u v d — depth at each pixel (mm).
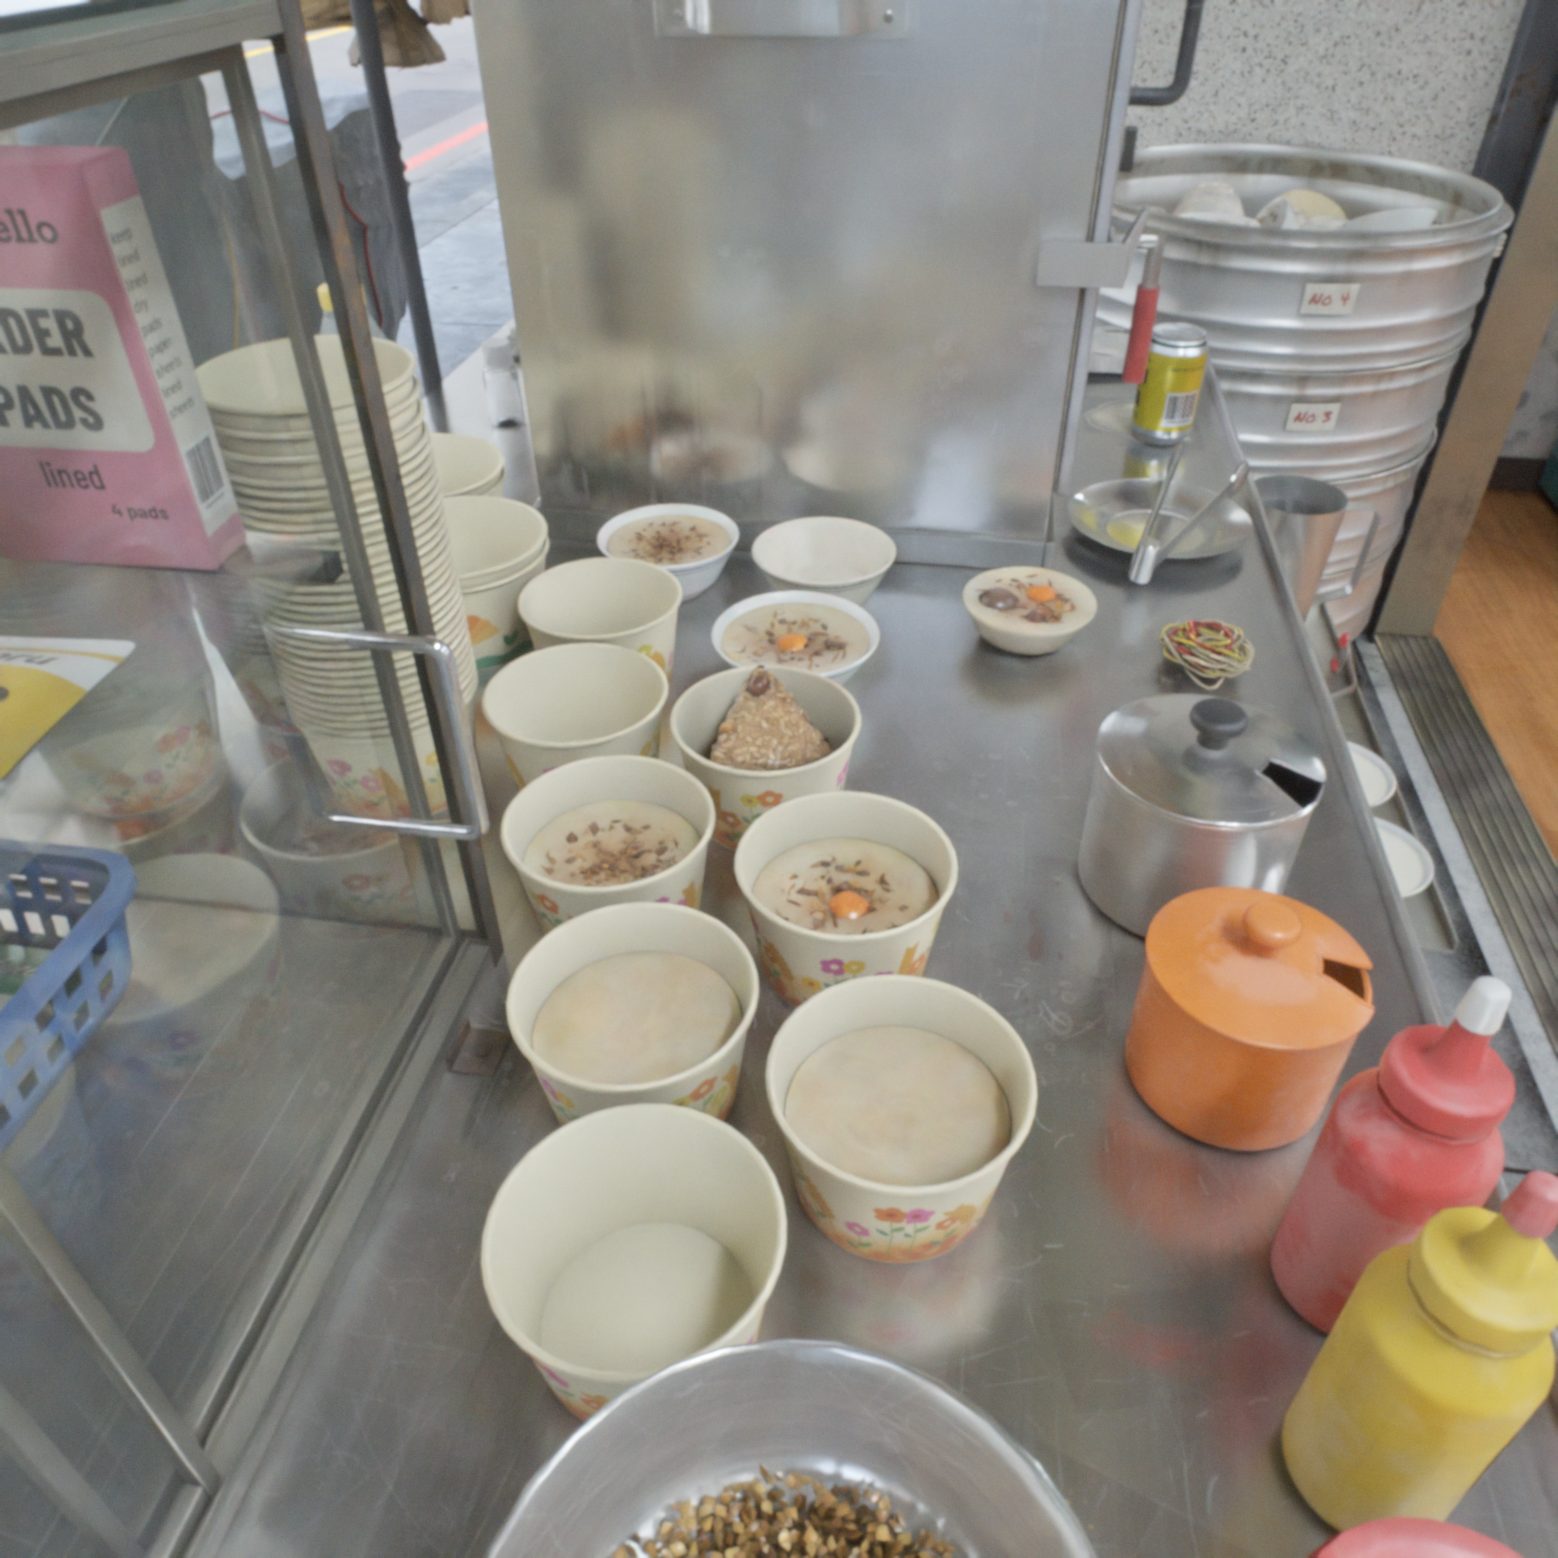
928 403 1012
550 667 842
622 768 739
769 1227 504
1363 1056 647
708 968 636
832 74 875
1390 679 2355
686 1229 564
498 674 811
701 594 1055
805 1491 359
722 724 755
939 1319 533
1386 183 1910
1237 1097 571
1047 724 895
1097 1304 538
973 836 794
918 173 906
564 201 960
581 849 717
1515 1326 371
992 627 940
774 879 692
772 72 881
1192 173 2009
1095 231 917
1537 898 1860
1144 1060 609
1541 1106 1556
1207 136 1995
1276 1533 465
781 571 1046
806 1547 341
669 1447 351
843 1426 357
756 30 835
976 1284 546
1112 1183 587
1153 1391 508
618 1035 608
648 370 1034
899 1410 350
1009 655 972
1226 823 643
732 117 903
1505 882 1889
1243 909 603
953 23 844
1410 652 2429
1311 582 1452
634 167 936
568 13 879
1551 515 2924
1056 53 845
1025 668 956
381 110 1306
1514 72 1840
